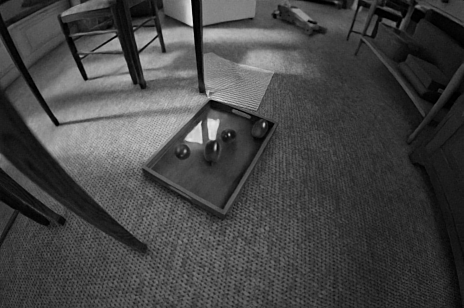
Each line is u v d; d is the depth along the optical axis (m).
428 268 0.463
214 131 0.811
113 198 0.630
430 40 0.968
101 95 0.990
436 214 0.585
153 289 0.468
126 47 0.866
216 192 0.647
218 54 1.269
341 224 0.589
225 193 0.645
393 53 1.013
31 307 0.372
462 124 0.474
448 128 0.540
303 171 0.715
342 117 0.913
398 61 1.033
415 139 0.779
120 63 1.218
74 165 0.705
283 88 1.037
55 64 1.311
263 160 0.742
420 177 0.699
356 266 0.503
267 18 1.893
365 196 0.650
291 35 1.584
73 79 1.122
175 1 1.584
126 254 0.521
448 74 0.849
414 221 0.577
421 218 0.582
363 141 0.819
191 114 0.889
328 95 1.022
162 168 0.697
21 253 0.468
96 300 0.429
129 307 0.431
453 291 0.391
